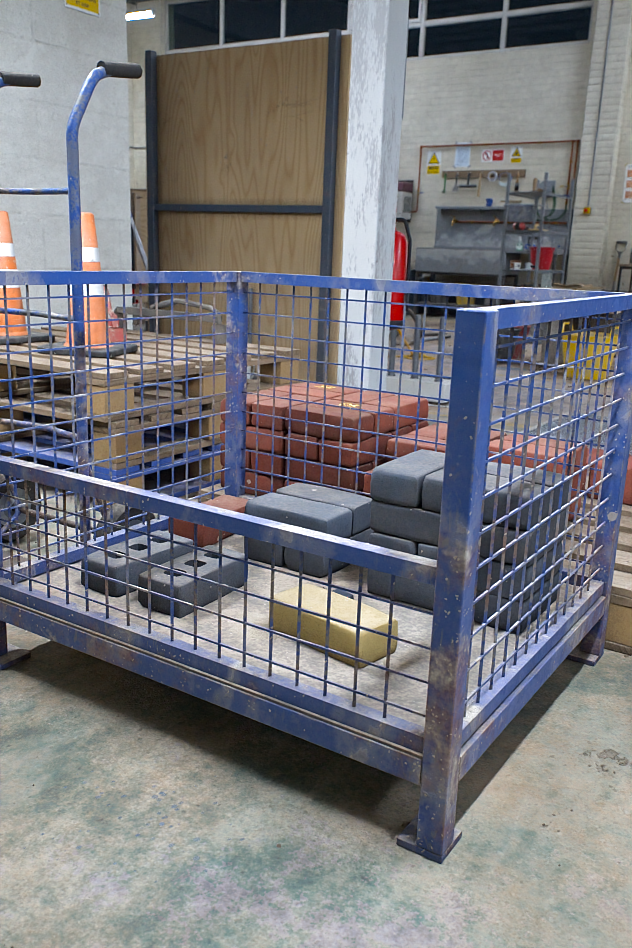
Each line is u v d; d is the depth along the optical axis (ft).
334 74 15.293
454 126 36.782
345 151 15.639
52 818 4.163
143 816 4.197
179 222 18.021
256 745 4.817
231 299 7.109
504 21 35.213
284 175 16.425
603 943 3.545
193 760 4.658
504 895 3.778
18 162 11.873
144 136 46.045
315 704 4.205
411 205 38.451
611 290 34.045
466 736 4.027
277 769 4.606
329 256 16.097
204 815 4.219
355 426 7.165
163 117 17.734
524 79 34.876
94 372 8.422
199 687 4.589
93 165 12.942
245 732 4.941
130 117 46.027
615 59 32.439
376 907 3.679
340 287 6.555
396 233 11.385
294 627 4.952
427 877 3.864
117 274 5.965
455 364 3.444
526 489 5.111
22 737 4.820
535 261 31.647
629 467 8.049
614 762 4.797
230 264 17.507
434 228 38.112
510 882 3.856
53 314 6.666
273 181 16.583
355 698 4.121
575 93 33.930
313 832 4.126
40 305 12.554
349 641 4.667
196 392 9.637
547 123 34.702
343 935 3.525
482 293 5.954
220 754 4.721
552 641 5.004
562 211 34.963
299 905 3.673
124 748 4.746
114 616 5.217
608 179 33.324
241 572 5.696
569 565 5.198
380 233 10.830
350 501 6.253
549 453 7.114
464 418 3.466
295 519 5.952
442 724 3.797
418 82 37.288
